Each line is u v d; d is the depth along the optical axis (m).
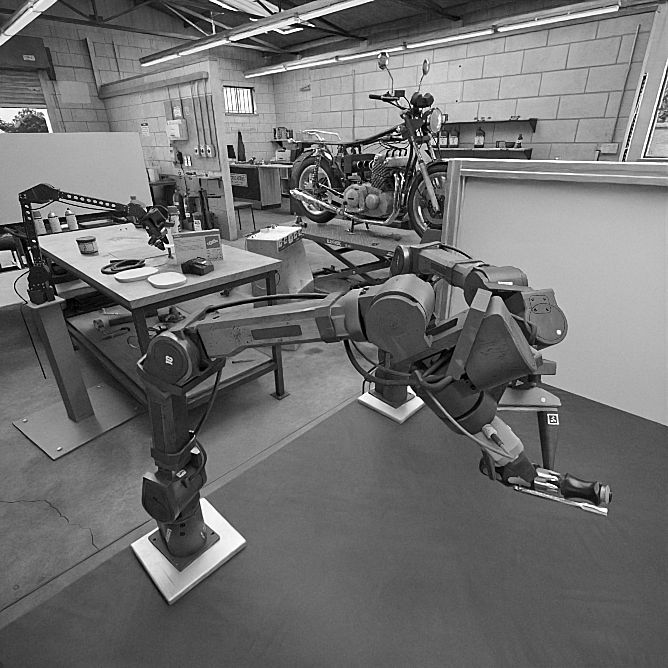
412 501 0.807
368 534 0.742
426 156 5.582
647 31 3.710
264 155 11.151
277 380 2.541
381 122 5.905
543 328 0.513
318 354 3.080
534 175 0.989
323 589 0.654
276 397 2.571
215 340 0.478
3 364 3.029
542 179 0.981
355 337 0.415
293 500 0.815
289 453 0.936
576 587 0.649
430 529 0.749
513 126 4.717
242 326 0.457
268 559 0.702
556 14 5.338
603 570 0.673
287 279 3.166
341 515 0.780
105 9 7.851
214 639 0.591
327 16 7.843
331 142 3.773
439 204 3.268
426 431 0.996
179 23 8.803
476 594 0.642
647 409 1.017
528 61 4.417
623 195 0.915
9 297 3.644
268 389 2.665
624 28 3.808
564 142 4.420
